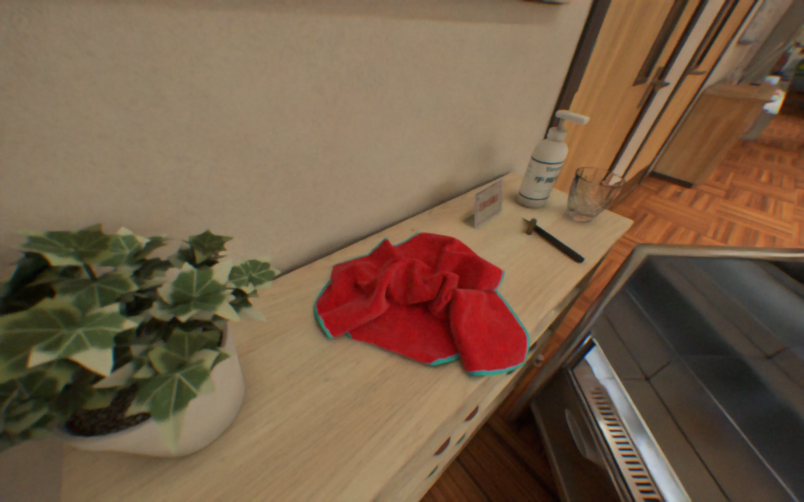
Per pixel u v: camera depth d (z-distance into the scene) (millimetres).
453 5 404
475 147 622
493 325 373
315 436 277
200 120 283
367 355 344
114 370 181
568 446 731
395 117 438
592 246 534
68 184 246
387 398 307
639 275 548
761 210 2435
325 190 423
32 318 141
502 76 558
